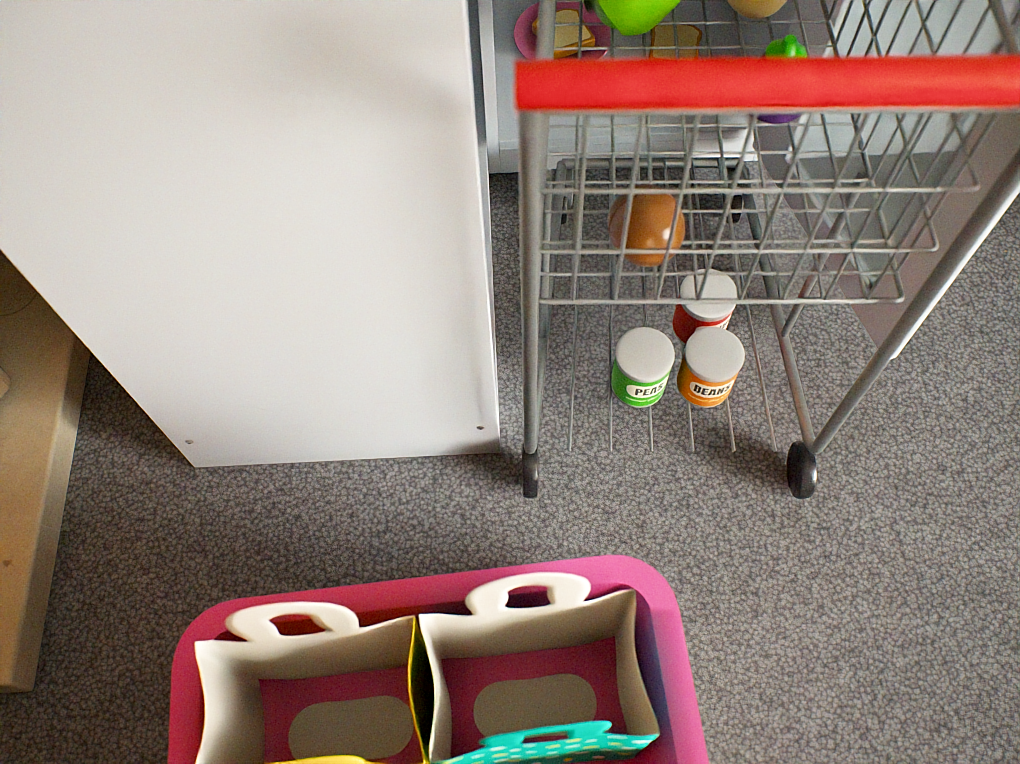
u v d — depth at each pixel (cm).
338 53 42.1
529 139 43.0
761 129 91.2
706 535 81.7
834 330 90.3
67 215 51.6
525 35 100.1
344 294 60.2
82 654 78.4
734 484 83.7
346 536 82.4
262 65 42.5
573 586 52.9
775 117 63.7
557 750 59.1
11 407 84.0
